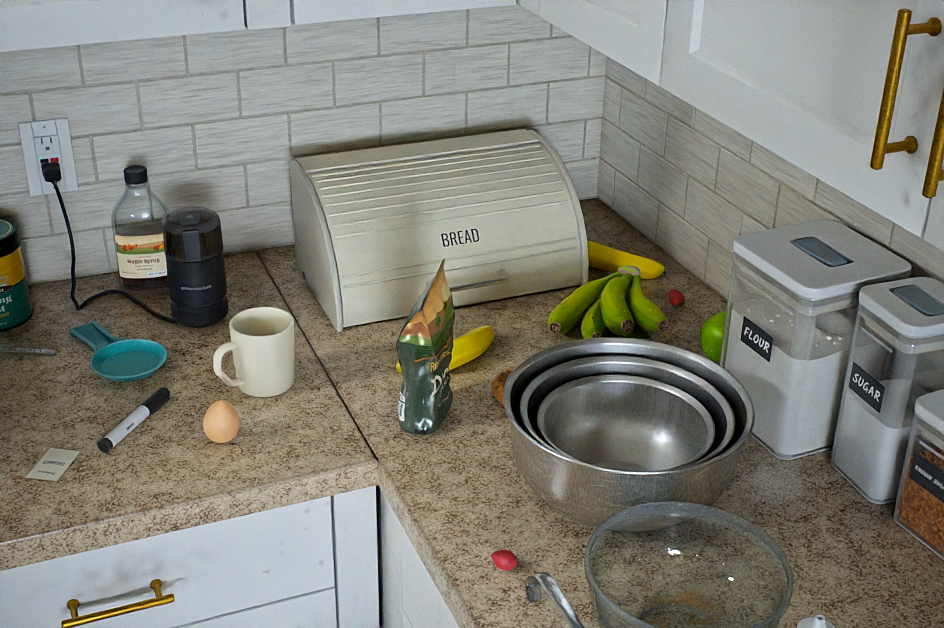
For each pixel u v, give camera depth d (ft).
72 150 5.936
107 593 4.694
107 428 5.047
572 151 7.054
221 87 6.093
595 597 4.177
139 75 5.912
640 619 4.084
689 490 4.215
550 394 4.702
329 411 5.182
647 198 6.689
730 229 5.971
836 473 4.833
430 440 5.000
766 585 4.242
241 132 6.238
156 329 5.791
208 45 5.974
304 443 4.970
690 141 6.179
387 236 5.823
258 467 4.819
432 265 5.883
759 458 4.917
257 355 5.144
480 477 4.779
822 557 4.378
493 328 5.841
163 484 4.713
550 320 5.687
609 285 5.789
